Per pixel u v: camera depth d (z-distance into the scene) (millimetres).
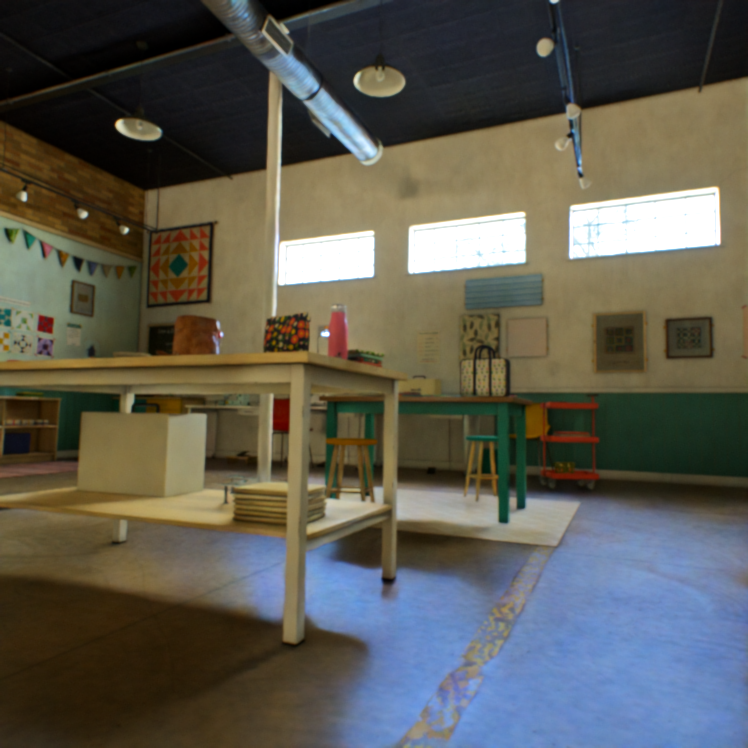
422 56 5741
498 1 4986
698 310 6041
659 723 1211
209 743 1103
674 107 6291
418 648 1564
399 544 2833
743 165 5988
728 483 5804
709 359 5966
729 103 6086
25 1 5127
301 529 1593
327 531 1735
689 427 5981
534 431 6337
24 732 1138
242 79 6189
